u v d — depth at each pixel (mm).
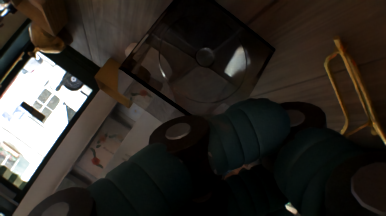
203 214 69
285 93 222
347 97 174
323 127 65
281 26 155
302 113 72
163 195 55
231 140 62
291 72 190
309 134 62
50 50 458
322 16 129
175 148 59
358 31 122
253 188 74
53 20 338
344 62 139
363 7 109
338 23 126
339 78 163
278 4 140
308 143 60
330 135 61
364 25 117
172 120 72
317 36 144
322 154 56
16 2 355
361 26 118
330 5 120
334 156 54
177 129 66
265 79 222
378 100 156
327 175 51
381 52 123
